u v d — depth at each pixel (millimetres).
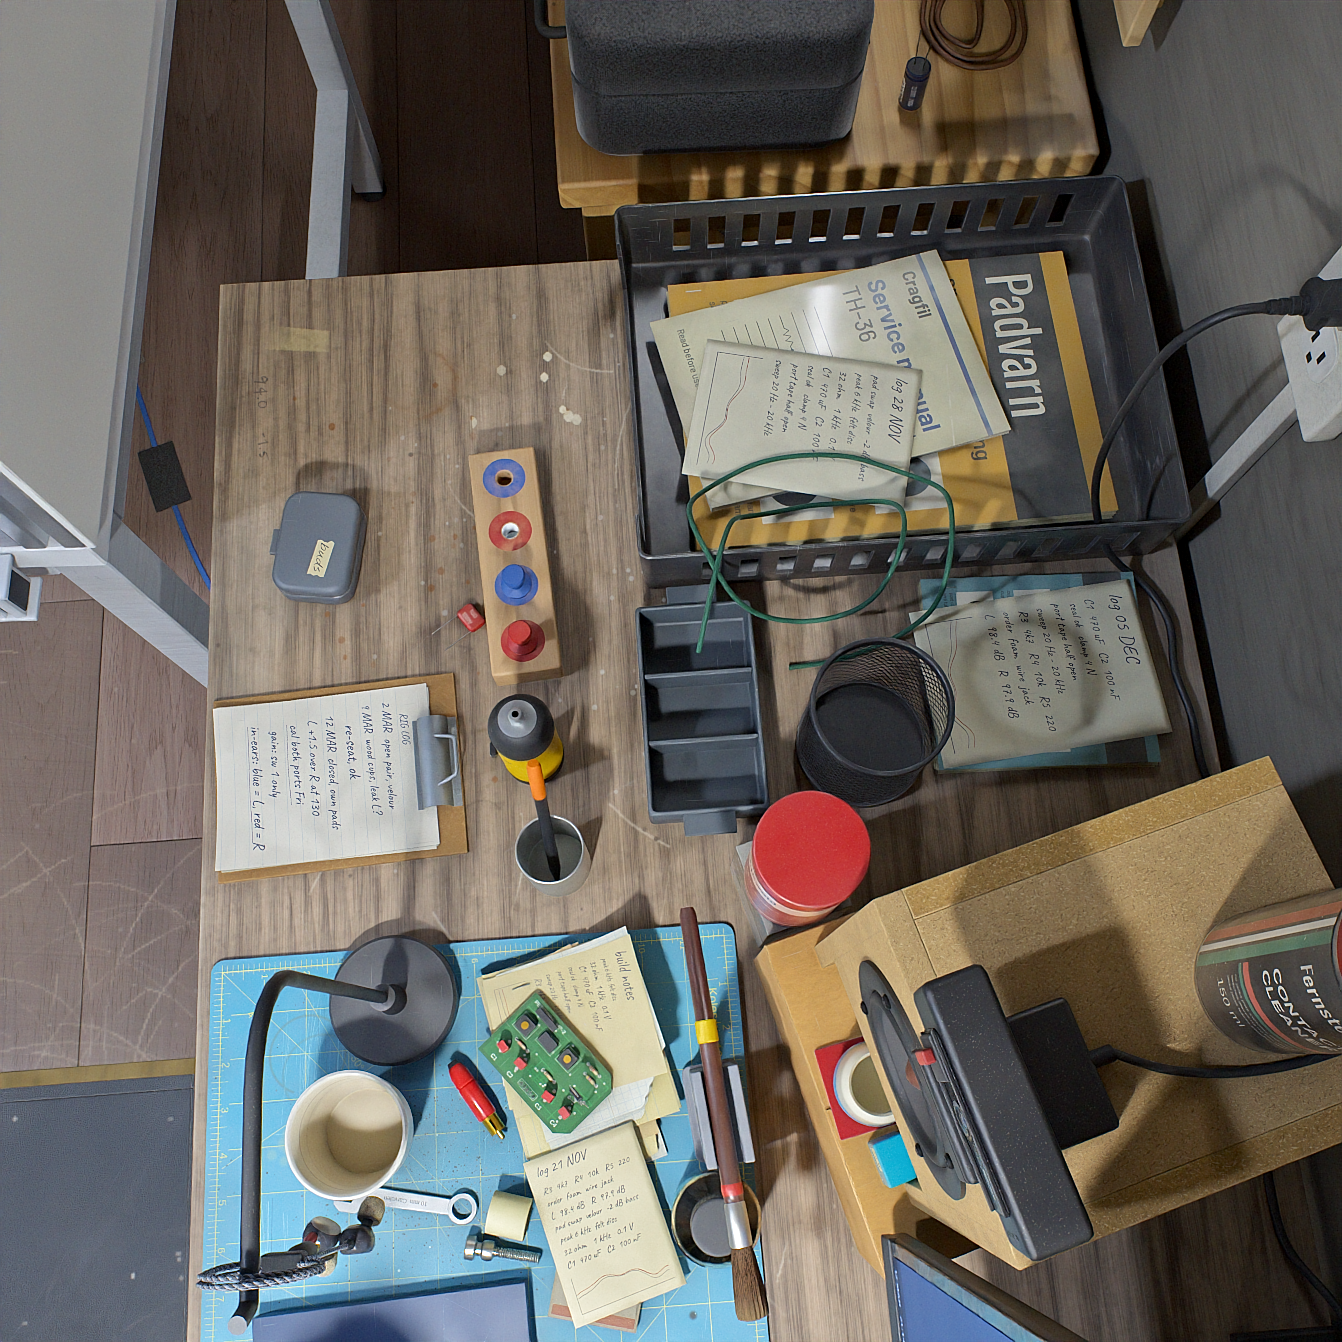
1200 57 803
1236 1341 713
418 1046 754
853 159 942
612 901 793
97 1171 1443
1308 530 714
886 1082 593
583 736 823
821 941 648
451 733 819
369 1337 710
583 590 851
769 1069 765
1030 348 886
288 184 1813
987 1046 420
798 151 944
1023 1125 413
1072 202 888
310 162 1824
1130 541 825
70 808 1560
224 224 1795
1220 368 806
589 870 794
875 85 960
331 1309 714
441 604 849
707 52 845
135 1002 1495
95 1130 1455
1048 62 966
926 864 800
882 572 849
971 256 919
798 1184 747
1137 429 862
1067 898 480
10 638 1622
